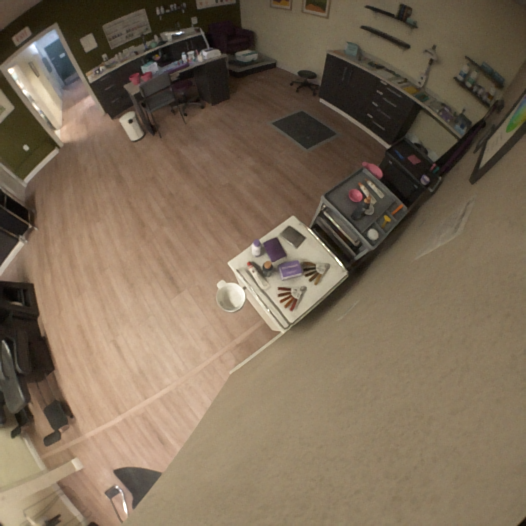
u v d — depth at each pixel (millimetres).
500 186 236
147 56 2514
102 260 1900
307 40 2301
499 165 285
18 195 2195
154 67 1844
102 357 1568
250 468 190
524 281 89
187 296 1760
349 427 164
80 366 1525
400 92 1579
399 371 186
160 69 2005
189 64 1978
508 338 78
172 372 1541
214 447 316
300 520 76
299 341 820
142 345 1617
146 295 1769
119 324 1679
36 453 1005
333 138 2379
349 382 254
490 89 798
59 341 1601
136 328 1668
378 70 1666
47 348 1558
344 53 1849
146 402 1439
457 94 1247
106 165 2387
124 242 1959
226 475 195
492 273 149
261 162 2238
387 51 1570
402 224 1455
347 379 267
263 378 652
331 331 592
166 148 2400
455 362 121
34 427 1174
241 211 2024
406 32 1152
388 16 1126
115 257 1906
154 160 2335
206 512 123
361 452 118
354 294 810
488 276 154
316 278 914
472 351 110
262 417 342
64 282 1827
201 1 1986
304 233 989
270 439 242
